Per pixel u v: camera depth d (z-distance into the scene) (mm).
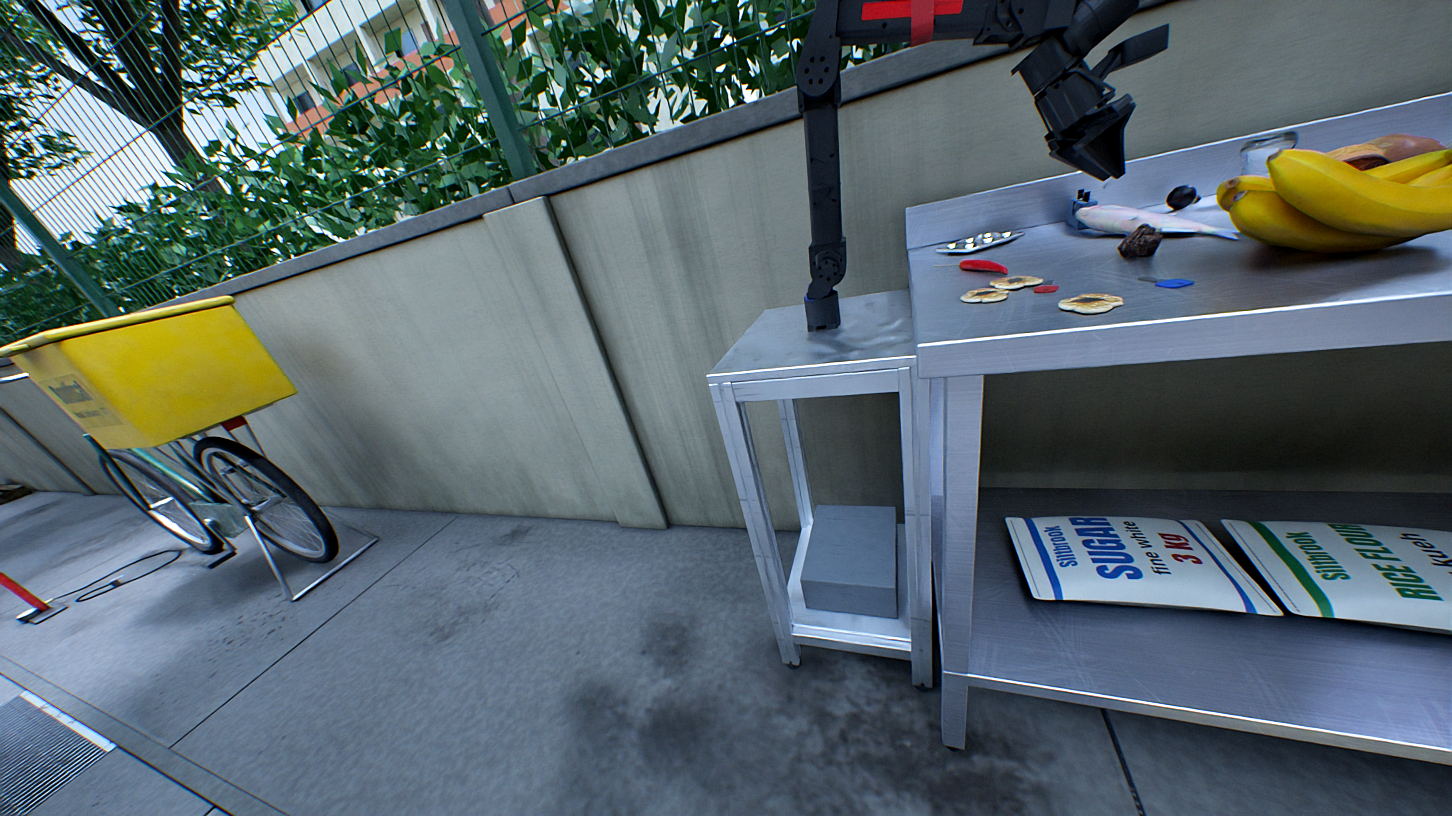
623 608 1353
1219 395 910
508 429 1680
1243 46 670
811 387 662
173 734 1308
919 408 625
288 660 1479
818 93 603
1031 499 1027
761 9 1497
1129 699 639
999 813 754
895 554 983
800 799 832
